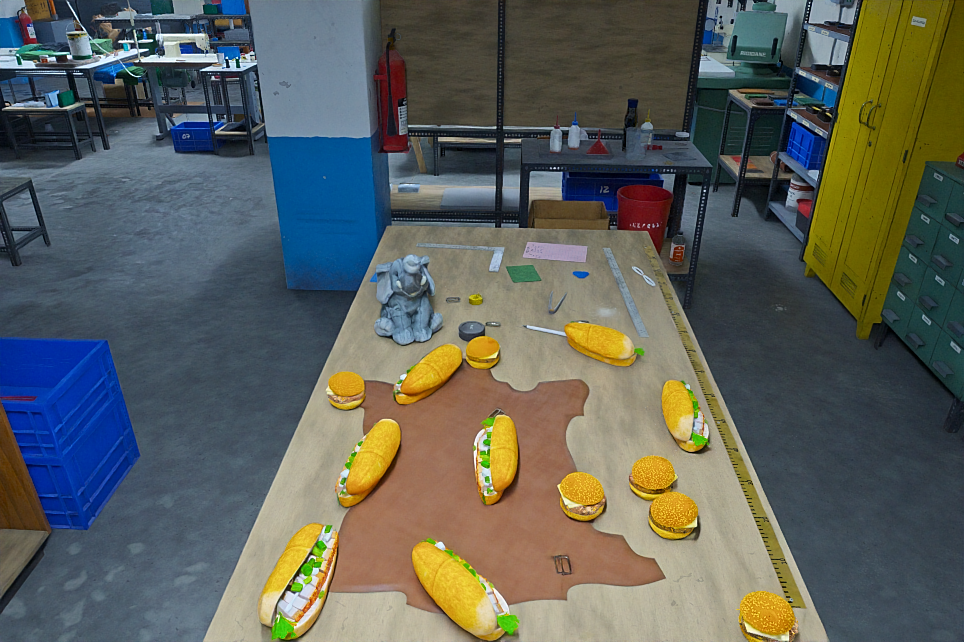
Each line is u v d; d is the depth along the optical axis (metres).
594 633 1.070
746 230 4.953
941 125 3.074
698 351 1.809
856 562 2.302
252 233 4.842
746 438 2.882
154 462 2.725
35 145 6.409
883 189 3.339
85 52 6.545
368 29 3.505
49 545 2.343
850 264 3.654
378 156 3.872
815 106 4.654
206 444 2.826
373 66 3.662
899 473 2.692
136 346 3.498
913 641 2.036
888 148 3.300
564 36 3.885
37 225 4.968
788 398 3.135
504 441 1.351
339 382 1.554
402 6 3.844
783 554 1.207
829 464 2.739
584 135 3.852
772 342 3.573
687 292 3.843
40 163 6.349
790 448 2.825
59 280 4.167
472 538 1.237
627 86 3.998
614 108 4.059
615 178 4.389
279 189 3.794
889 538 2.395
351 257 3.967
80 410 2.366
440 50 3.946
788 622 1.020
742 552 1.214
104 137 6.693
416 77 4.022
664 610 1.108
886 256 3.378
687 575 1.169
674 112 4.056
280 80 3.521
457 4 3.828
